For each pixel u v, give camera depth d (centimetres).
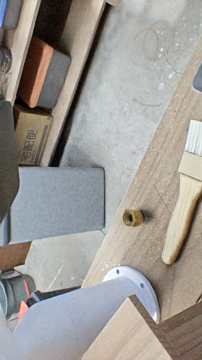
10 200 8.8
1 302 237.4
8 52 159.8
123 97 167.0
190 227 44.7
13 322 260.8
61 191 156.4
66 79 186.1
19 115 180.5
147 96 155.1
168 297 47.5
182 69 140.4
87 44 171.7
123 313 29.8
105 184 177.7
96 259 59.5
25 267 245.4
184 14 139.4
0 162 7.7
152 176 49.6
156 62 150.9
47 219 150.7
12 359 33.5
